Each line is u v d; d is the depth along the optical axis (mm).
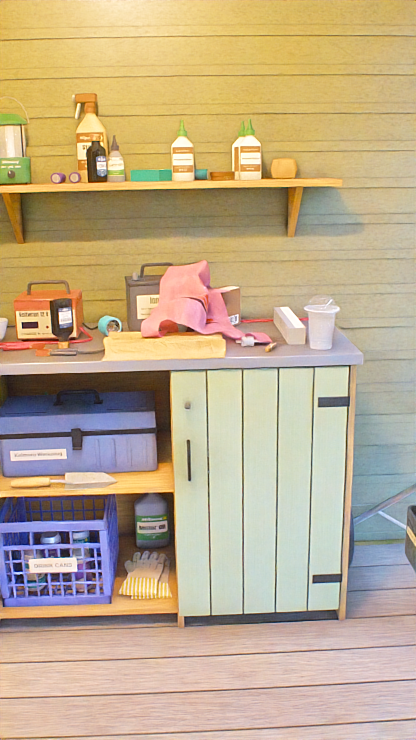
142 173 2151
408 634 2111
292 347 2008
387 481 2588
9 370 1895
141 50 2164
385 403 2510
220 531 2060
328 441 2000
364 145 2267
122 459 2122
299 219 2321
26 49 2147
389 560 2516
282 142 2253
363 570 2458
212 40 2165
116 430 2093
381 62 2204
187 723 1784
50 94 2186
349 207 2321
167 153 2250
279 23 2160
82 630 2161
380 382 2488
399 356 2462
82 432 2086
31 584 2145
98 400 2165
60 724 1785
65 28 2133
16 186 2066
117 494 2540
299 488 2035
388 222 2336
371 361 2466
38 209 2278
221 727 1769
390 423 2531
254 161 2103
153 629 2162
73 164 2245
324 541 2085
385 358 2462
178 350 1965
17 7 2114
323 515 2062
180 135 2082
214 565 2089
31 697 1885
